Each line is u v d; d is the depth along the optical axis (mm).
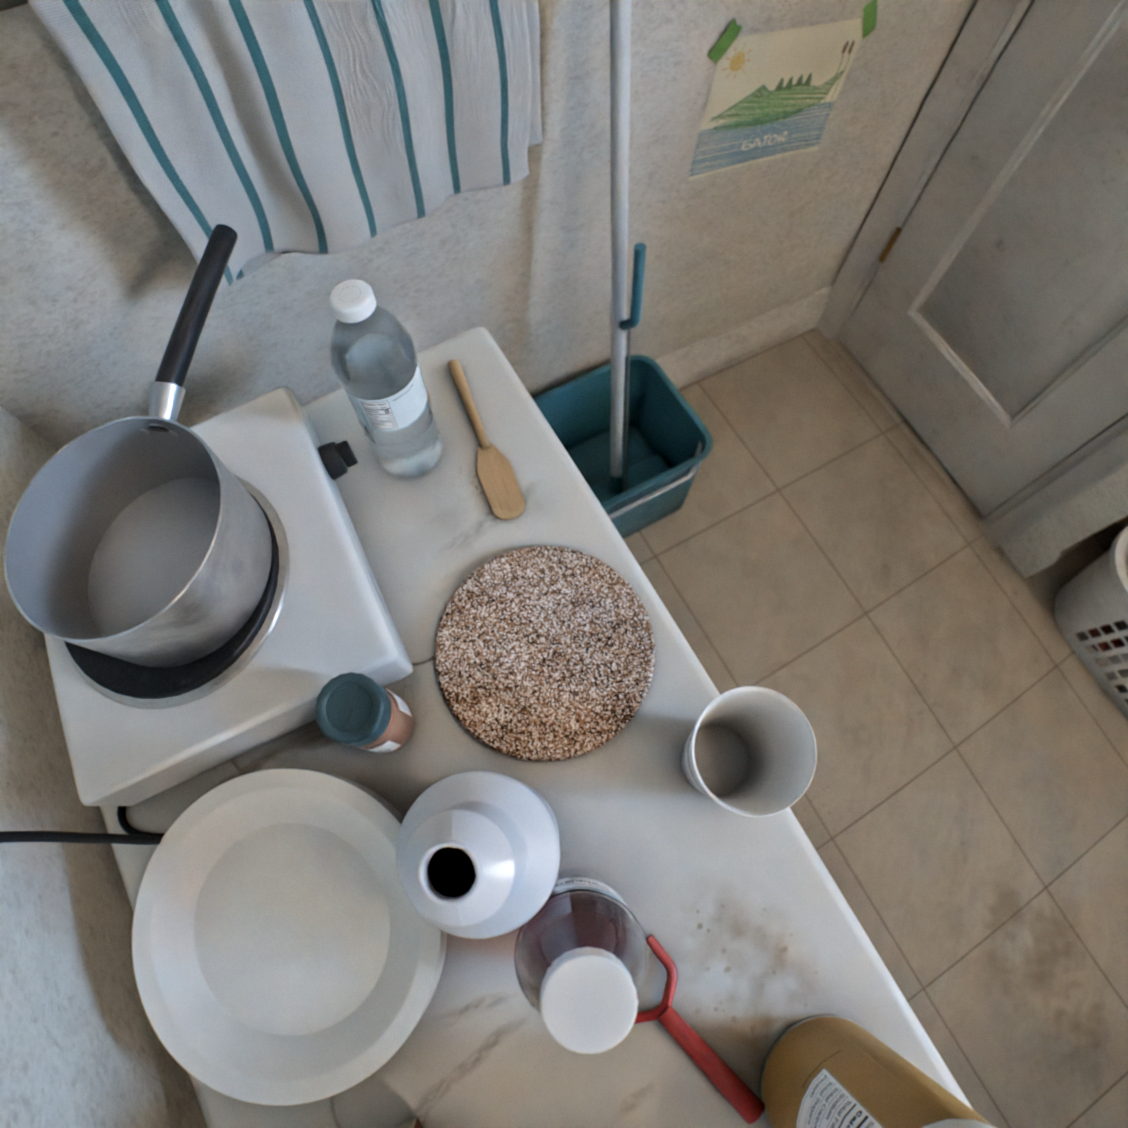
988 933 1078
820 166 1047
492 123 613
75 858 463
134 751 424
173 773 443
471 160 649
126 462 443
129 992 441
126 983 443
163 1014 386
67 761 513
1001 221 1015
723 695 412
